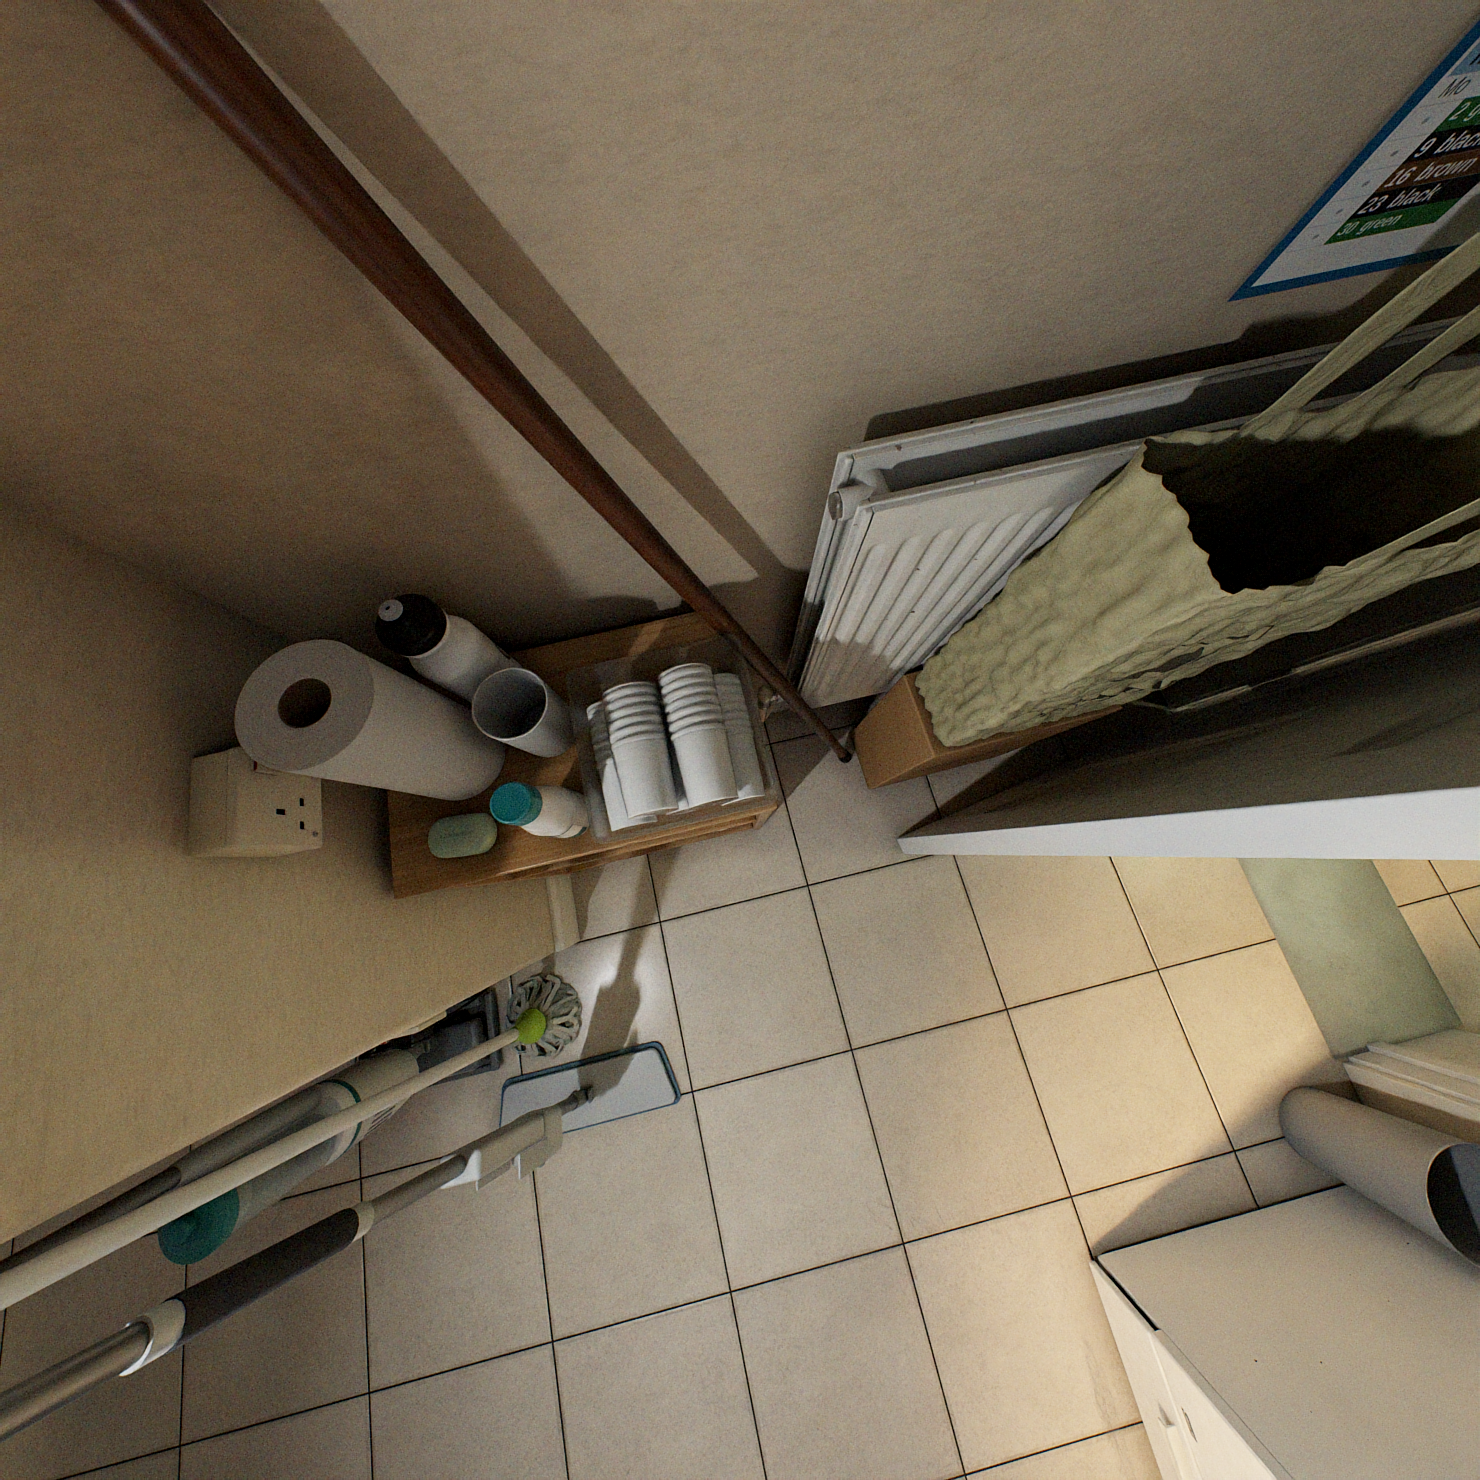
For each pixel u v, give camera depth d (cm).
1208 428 41.9
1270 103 29.0
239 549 42.3
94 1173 30.6
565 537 50.2
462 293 28.7
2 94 19.2
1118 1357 95.5
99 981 32.9
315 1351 98.0
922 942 114.8
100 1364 32.1
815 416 43.0
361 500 40.4
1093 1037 109.2
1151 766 76.2
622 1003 112.7
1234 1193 101.7
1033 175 29.6
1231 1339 79.4
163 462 33.9
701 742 50.6
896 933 115.4
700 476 46.5
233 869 43.2
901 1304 98.1
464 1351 97.5
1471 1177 87.1
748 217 28.4
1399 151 32.8
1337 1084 106.2
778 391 39.7
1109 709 82.8
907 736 90.0
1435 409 41.3
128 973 34.5
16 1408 28.7
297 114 19.3
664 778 50.7
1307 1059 107.4
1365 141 32.1
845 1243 100.8
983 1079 107.6
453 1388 96.1
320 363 30.4
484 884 76.3
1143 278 37.7
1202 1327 81.9
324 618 53.6
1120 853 50.6
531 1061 110.1
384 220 22.2
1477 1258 80.1
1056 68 25.4
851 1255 100.3
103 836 34.9
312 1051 46.4
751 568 63.8
